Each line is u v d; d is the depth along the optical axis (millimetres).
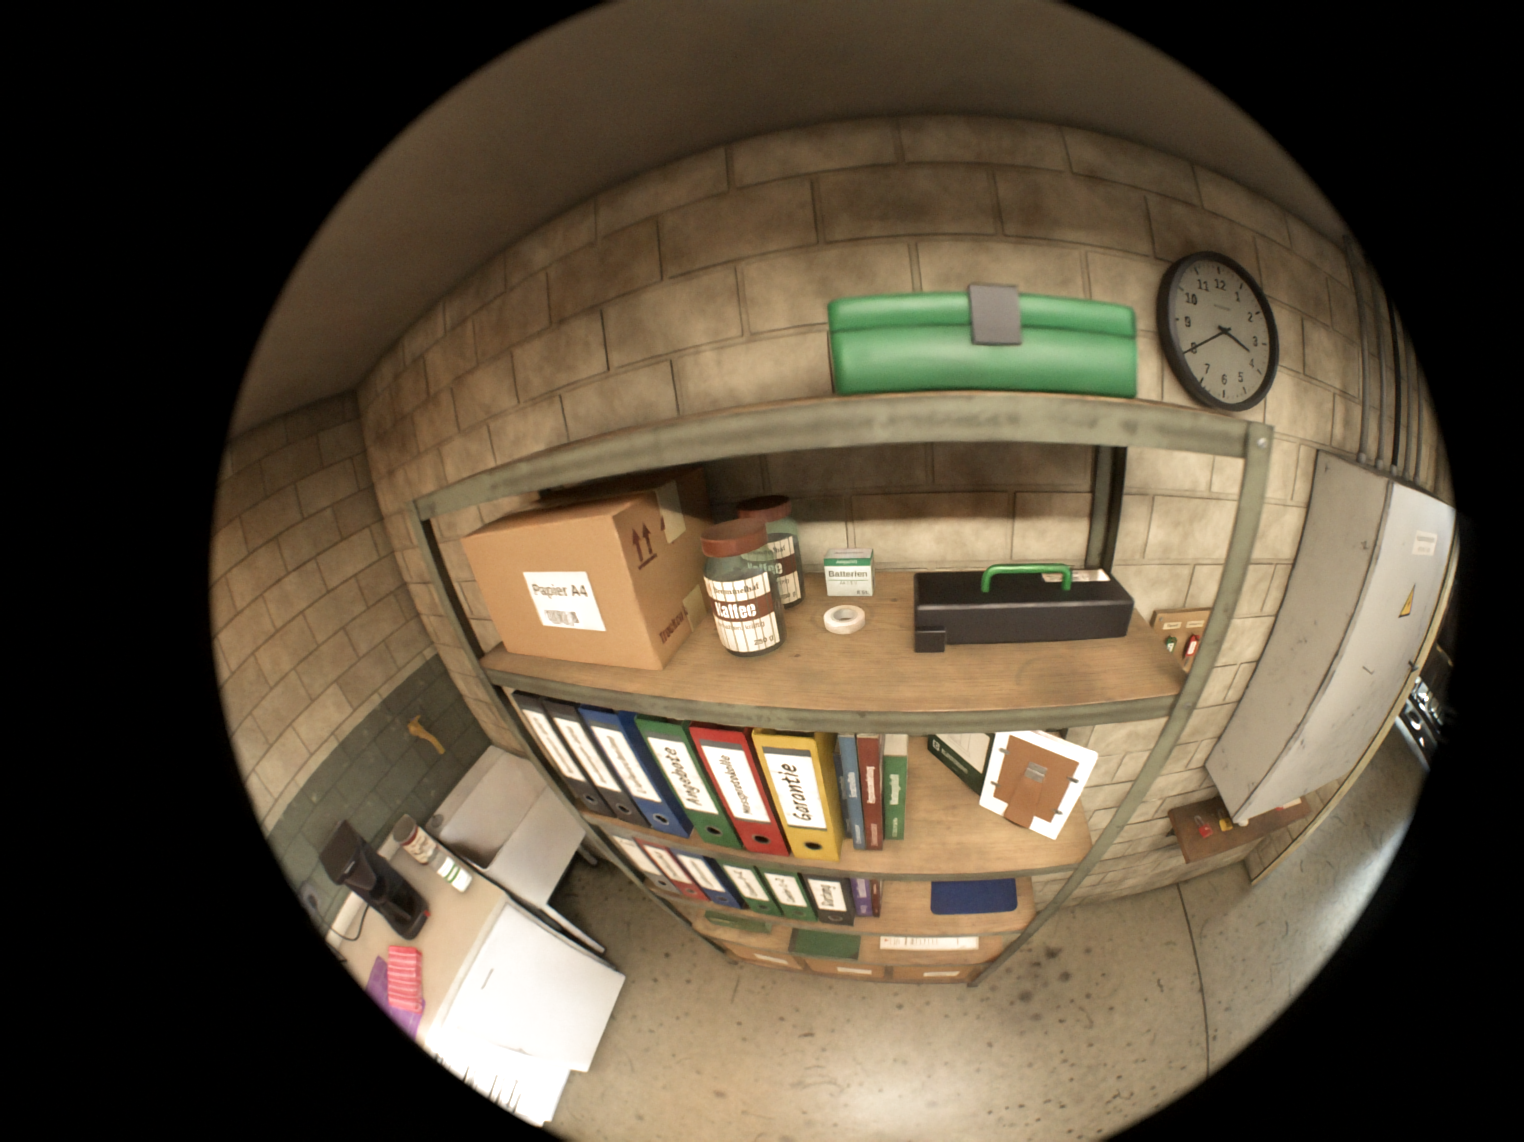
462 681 1137
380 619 853
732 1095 647
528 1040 477
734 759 487
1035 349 278
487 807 1104
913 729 398
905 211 423
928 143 361
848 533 663
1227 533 534
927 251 448
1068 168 339
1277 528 500
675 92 234
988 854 558
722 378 574
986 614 447
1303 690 459
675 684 454
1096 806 891
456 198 246
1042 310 261
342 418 624
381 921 418
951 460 583
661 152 366
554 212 429
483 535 434
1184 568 581
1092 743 787
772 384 569
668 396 596
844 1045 872
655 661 471
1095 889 1149
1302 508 466
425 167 140
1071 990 899
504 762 1251
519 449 675
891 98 297
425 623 1038
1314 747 454
